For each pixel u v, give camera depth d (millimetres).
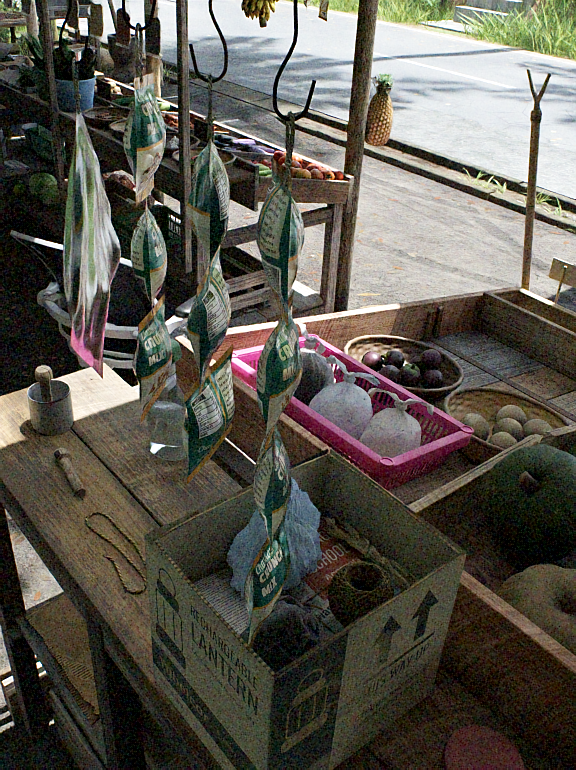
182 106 2690
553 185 5840
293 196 3209
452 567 827
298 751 790
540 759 897
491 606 921
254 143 3802
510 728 931
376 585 834
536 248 4918
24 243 2499
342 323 1996
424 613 835
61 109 3717
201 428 641
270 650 751
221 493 1269
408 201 5547
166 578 816
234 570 865
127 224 3984
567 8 12461
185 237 2955
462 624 973
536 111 2124
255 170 3021
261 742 752
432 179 6010
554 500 1133
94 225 712
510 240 5011
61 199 4461
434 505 1223
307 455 1415
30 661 1785
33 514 1203
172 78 8455
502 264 4667
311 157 6337
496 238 5027
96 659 1133
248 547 853
